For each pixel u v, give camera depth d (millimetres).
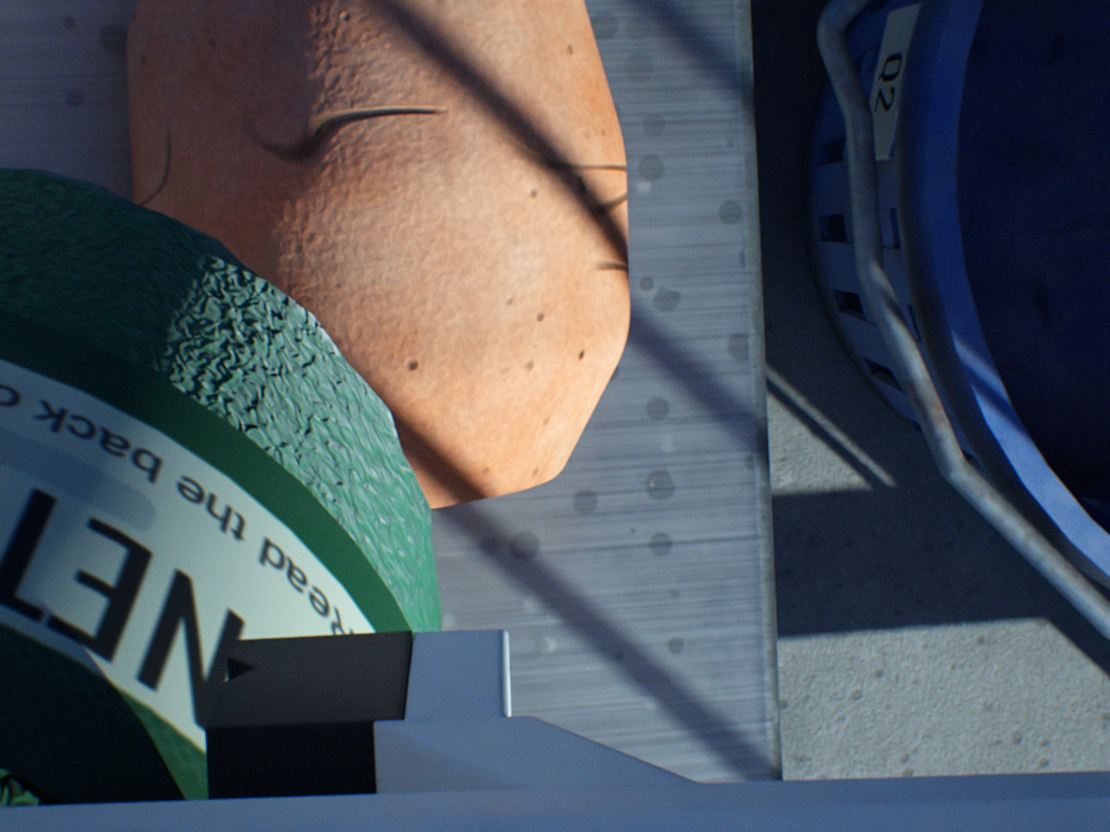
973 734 1501
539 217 453
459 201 444
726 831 86
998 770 1506
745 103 545
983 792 90
